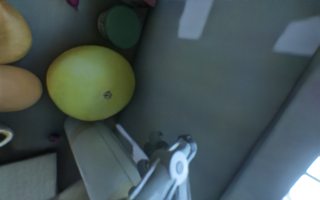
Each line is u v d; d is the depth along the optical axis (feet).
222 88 0.662
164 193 0.190
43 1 0.634
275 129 0.375
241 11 0.615
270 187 0.376
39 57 0.711
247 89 0.589
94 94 0.667
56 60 0.641
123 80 0.759
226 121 0.644
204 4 0.742
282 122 0.364
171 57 0.893
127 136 1.220
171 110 0.878
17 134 0.792
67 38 0.759
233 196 0.439
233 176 0.615
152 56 1.022
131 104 1.193
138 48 1.148
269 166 0.379
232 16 0.641
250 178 0.409
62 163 1.092
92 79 0.635
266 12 0.552
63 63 0.606
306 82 0.338
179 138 0.302
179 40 0.852
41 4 0.634
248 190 0.411
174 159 0.220
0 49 0.525
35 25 0.650
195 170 0.747
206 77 0.720
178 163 0.223
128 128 1.213
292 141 0.349
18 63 0.666
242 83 0.603
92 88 0.648
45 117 0.857
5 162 0.812
